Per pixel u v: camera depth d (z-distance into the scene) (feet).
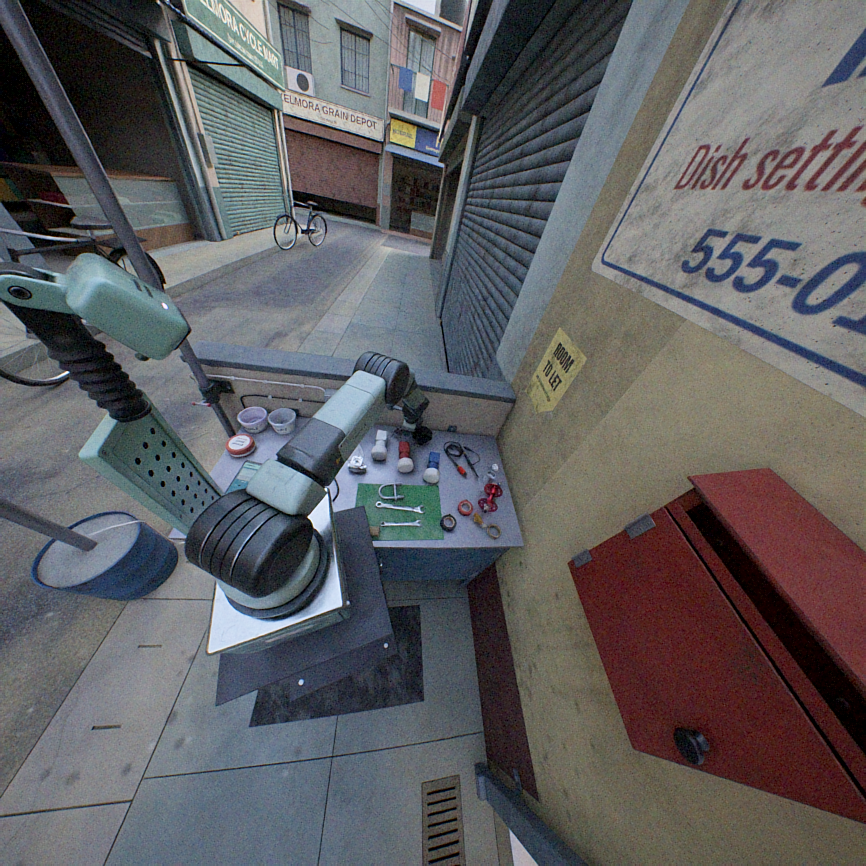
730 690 0.766
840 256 0.825
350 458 3.086
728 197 1.185
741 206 1.131
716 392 1.213
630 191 1.809
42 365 5.681
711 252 1.260
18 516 2.131
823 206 0.868
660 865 1.124
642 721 1.024
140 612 3.229
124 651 2.926
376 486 2.911
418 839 2.487
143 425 0.888
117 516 3.141
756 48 1.069
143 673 2.845
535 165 4.075
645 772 1.276
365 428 1.516
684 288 1.398
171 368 6.707
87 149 1.318
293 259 16.335
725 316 1.189
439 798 2.736
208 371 2.752
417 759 2.935
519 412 3.410
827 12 0.849
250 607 1.106
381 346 10.244
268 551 0.905
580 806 1.637
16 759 2.172
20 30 0.997
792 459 0.924
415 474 3.169
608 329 1.980
